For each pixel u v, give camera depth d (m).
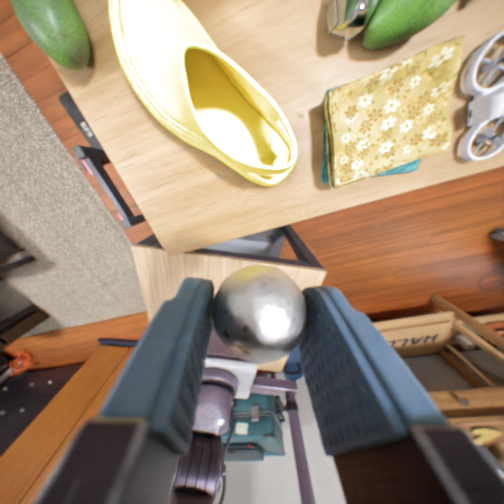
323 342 0.056
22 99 0.794
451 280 1.207
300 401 1.366
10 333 1.328
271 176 0.238
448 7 0.155
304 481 0.299
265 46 0.199
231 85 0.199
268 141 0.222
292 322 0.055
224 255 0.454
